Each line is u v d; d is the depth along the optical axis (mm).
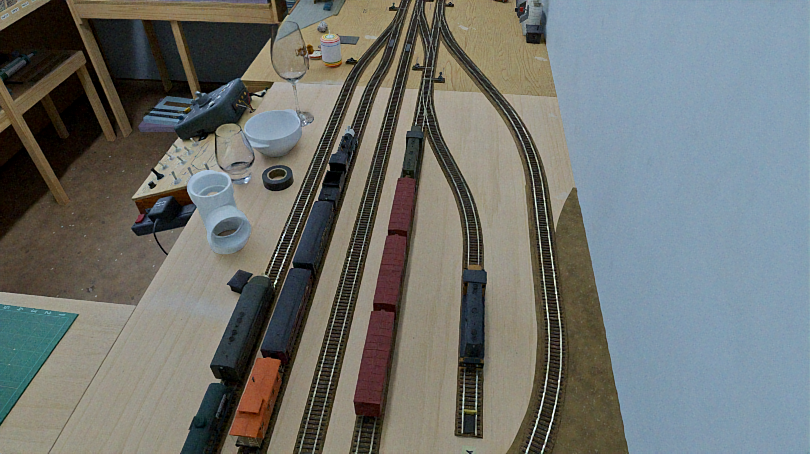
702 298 499
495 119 1245
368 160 1123
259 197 1032
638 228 686
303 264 831
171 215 1083
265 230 962
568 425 685
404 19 1686
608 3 904
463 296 815
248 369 744
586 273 883
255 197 1032
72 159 2912
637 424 636
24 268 2301
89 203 2630
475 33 1616
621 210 761
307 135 1194
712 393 466
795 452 349
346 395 719
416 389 726
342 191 1038
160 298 844
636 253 687
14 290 2207
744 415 414
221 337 789
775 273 389
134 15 2542
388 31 1609
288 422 690
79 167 2856
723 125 483
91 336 789
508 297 847
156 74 3549
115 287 2222
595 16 989
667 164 607
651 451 588
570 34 1211
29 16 2796
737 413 424
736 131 459
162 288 860
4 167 2859
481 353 739
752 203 426
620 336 724
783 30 398
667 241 591
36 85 2418
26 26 2783
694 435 492
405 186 961
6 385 723
